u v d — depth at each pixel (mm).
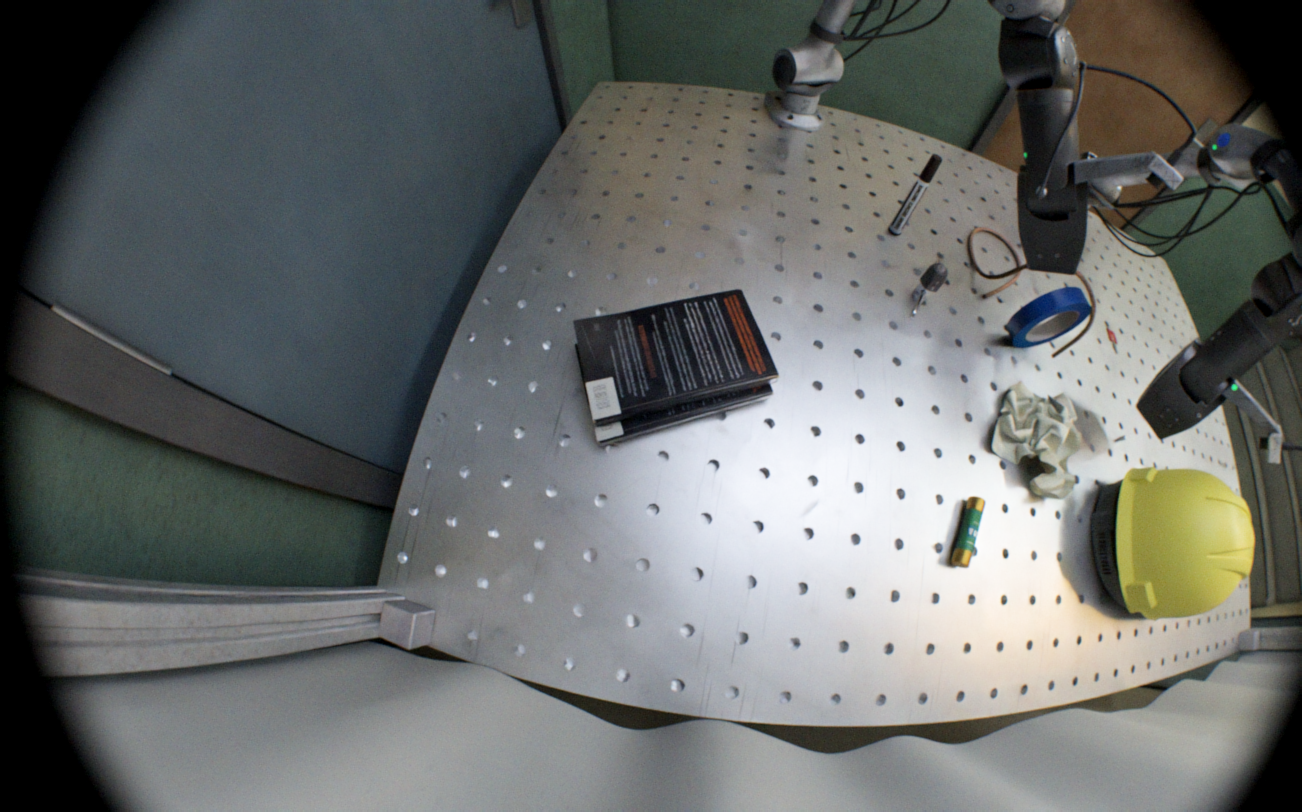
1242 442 1025
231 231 202
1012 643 309
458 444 380
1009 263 477
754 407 393
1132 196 863
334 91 248
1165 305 486
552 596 335
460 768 165
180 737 68
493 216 650
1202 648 265
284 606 184
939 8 645
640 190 498
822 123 559
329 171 287
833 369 408
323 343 347
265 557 292
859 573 341
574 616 330
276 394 293
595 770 215
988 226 503
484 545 348
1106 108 645
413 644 288
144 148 97
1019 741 243
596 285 442
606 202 490
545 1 518
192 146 135
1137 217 915
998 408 395
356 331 396
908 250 471
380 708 180
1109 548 310
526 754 207
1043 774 182
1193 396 247
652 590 338
